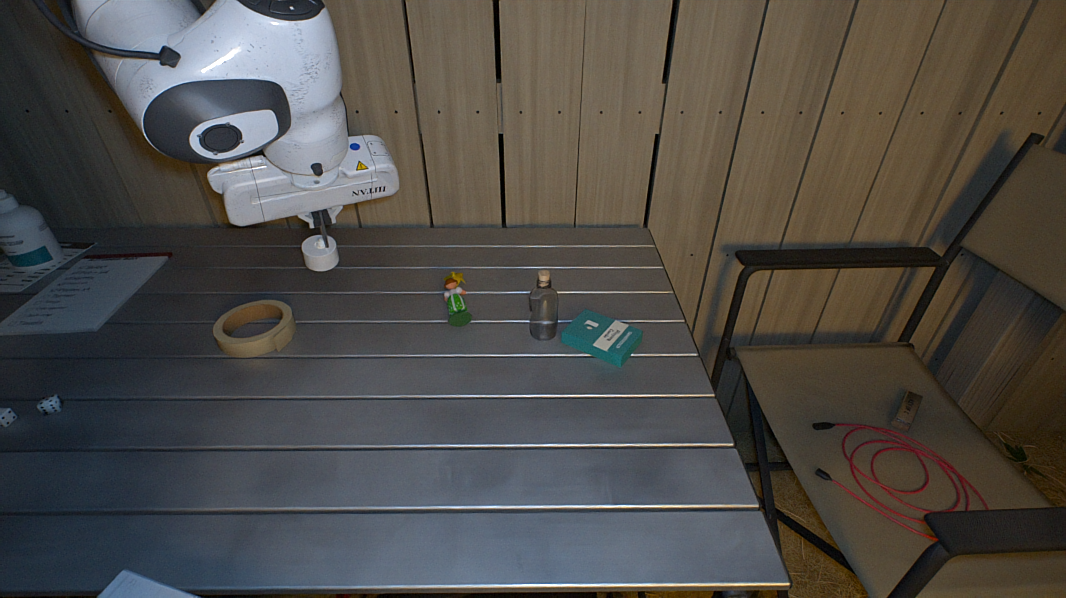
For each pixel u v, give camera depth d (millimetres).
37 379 648
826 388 1010
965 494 819
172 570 453
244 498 511
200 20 400
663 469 542
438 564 458
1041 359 1293
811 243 1097
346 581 446
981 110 951
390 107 927
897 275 1146
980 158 995
